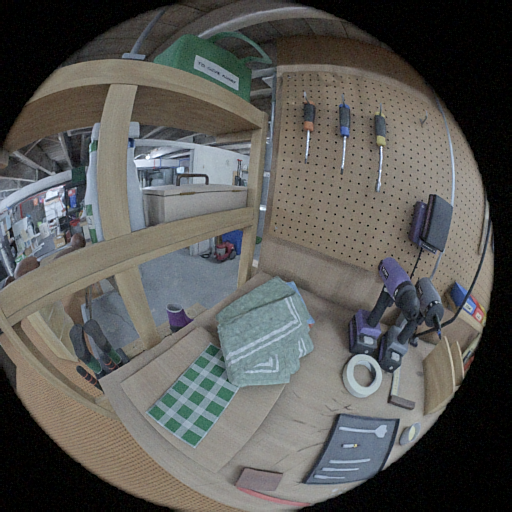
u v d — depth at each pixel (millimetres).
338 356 296
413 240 224
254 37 198
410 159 181
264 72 337
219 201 428
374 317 278
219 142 525
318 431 141
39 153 478
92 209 205
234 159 2548
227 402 206
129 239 242
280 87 329
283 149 409
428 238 164
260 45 240
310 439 129
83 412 346
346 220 370
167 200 304
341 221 381
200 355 291
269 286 401
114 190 191
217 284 2007
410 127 130
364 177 297
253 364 248
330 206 388
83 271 183
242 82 314
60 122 95
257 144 437
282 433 153
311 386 238
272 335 287
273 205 498
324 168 359
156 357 280
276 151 448
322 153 345
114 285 1235
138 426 131
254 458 109
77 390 160
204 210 397
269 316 312
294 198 447
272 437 147
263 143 440
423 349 205
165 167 3410
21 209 1795
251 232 567
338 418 149
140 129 1219
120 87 103
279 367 248
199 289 1887
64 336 782
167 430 138
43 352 516
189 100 223
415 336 250
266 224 566
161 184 4069
